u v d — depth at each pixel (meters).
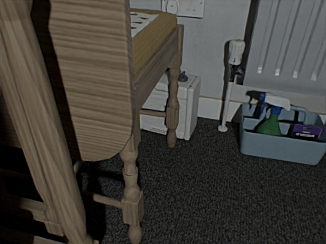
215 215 0.737
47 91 0.290
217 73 1.026
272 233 0.697
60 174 0.346
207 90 1.075
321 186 0.835
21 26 0.246
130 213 0.581
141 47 0.486
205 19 0.928
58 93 0.390
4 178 0.825
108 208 0.746
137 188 0.555
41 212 0.512
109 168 0.873
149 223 0.711
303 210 0.759
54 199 0.372
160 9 0.946
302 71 0.837
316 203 0.780
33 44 0.261
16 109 0.371
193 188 0.814
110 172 0.859
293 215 0.744
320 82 0.842
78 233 0.423
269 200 0.785
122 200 0.564
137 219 0.587
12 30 0.244
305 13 0.748
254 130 0.979
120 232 0.687
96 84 0.365
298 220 0.731
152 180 0.836
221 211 0.748
